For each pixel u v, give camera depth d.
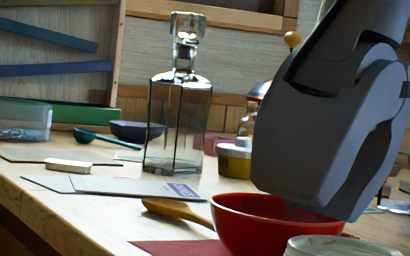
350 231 0.963
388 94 0.638
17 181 1.040
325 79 0.640
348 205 0.654
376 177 0.654
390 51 0.654
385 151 0.655
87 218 0.873
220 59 1.962
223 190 1.149
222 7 1.985
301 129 0.629
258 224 0.686
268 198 0.793
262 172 0.641
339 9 0.636
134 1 1.844
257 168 0.645
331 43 0.642
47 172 1.133
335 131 0.612
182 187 1.103
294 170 0.624
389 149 0.655
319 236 0.687
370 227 1.001
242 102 1.993
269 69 2.020
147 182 1.111
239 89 1.993
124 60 1.862
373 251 0.673
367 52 0.630
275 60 2.024
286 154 0.631
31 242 1.182
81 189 1.008
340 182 0.624
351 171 0.663
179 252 0.771
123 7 1.732
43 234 0.910
